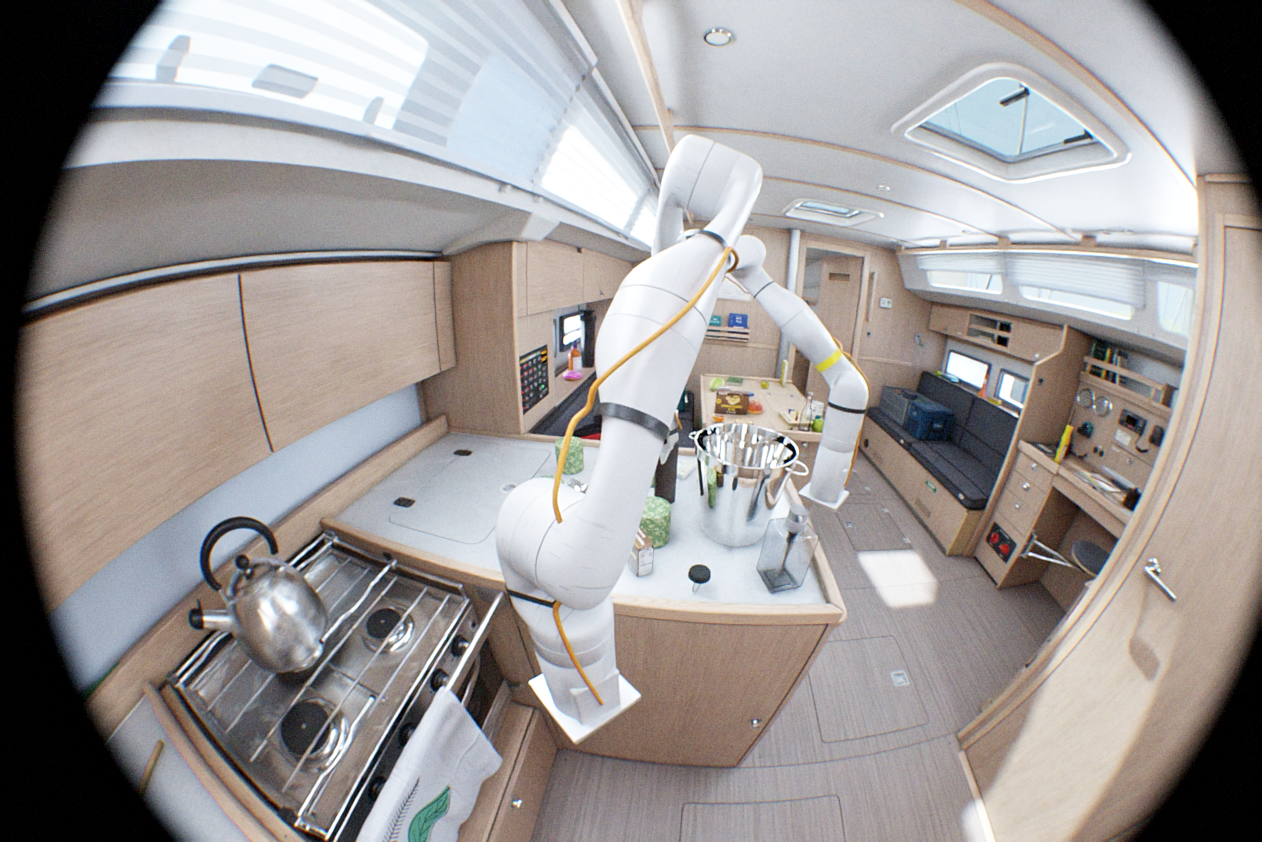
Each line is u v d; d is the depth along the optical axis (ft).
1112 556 1.380
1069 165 1.413
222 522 0.898
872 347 9.930
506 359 3.509
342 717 0.958
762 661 1.931
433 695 1.377
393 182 1.403
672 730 2.426
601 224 4.458
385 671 1.312
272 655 0.909
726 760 2.683
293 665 0.997
